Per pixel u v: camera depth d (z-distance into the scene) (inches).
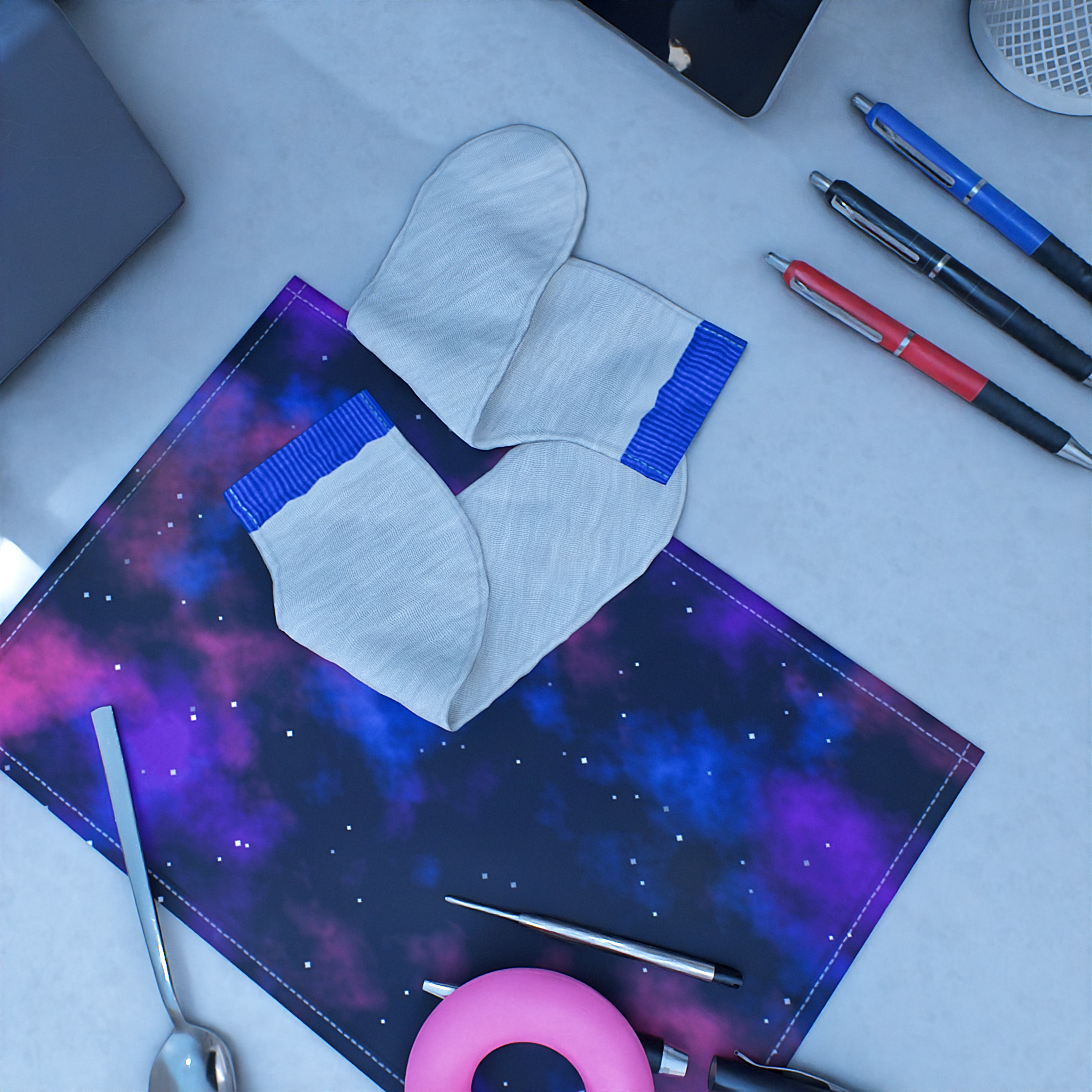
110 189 12.56
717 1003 11.71
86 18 14.97
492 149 14.19
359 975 11.89
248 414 13.47
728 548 12.94
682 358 13.43
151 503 13.23
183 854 12.25
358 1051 11.71
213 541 13.10
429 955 11.92
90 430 13.54
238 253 14.06
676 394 13.31
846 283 13.70
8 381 13.73
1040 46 14.27
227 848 12.25
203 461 13.34
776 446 13.22
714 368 13.39
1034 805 12.15
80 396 13.66
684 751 12.35
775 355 13.50
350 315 13.44
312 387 13.52
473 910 12.01
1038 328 13.08
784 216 13.94
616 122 14.34
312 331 13.70
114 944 12.10
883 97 14.30
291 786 12.39
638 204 14.04
